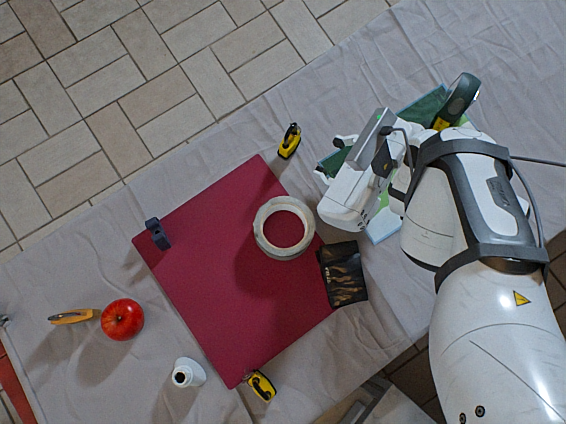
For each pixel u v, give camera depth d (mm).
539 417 344
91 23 1820
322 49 1818
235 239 892
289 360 856
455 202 521
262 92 1783
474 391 380
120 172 1715
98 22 1821
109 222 896
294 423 833
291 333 862
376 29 977
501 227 474
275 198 858
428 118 945
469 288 448
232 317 865
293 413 837
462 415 381
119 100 1766
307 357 858
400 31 980
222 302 870
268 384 799
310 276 881
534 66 970
